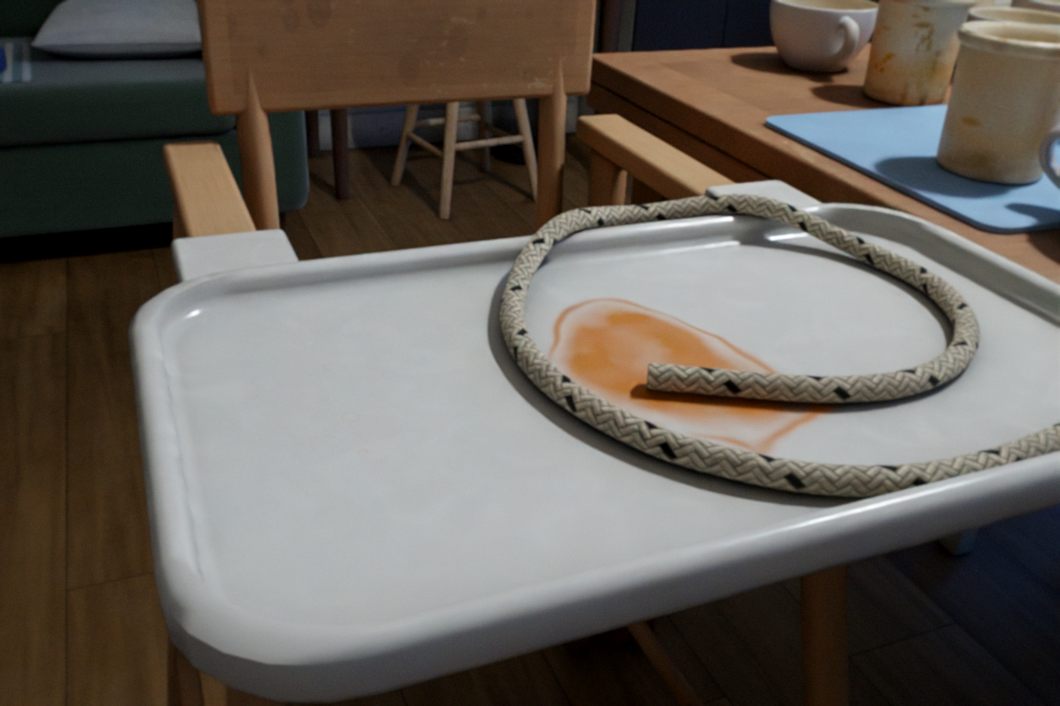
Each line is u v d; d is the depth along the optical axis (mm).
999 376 433
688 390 401
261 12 672
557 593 278
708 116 806
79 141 2090
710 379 398
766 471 344
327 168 2964
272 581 296
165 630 1277
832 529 312
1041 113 631
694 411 394
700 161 829
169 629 273
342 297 472
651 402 398
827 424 390
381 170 2972
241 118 701
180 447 348
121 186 2164
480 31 738
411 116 2742
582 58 780
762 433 382
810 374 426
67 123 2045
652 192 1006
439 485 342
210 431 365
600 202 832
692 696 954
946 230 554
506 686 1222
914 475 344
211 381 397
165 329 425
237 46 676
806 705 704
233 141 2214
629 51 3003
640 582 287
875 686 1251
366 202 2721
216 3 658
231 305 456
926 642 1324
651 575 289
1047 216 605
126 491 1530
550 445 368
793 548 307
